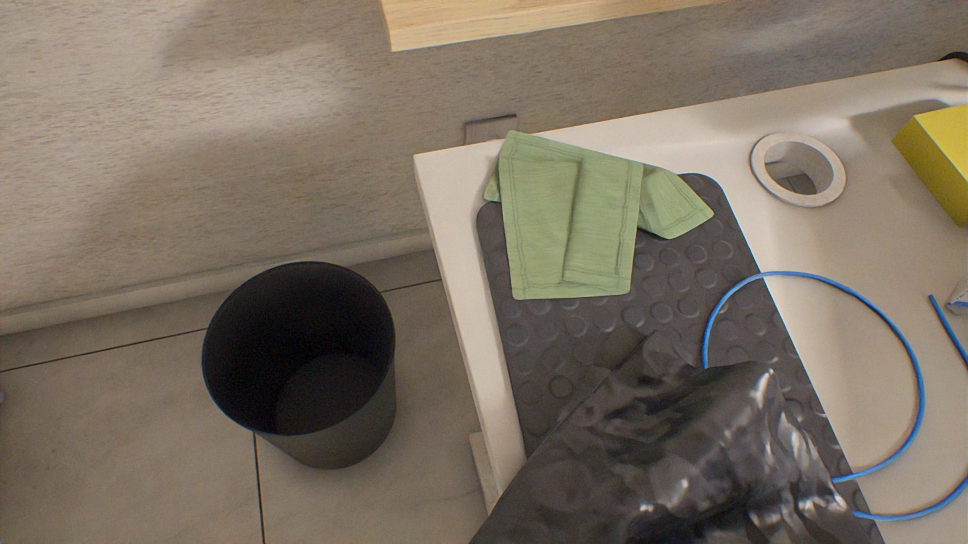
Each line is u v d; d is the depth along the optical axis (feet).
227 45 2.599
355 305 3.318
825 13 3.368
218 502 3.435
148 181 3.133
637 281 1.485
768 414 1.145
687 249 1.535
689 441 1.083
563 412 1.318
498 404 1.339
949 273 1.548
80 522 3.357
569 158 1.672
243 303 3.057
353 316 3.440
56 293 3.706
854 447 1.325
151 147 2.954
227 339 3.037
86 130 2.778
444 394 3.787
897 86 1.863
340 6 2.581
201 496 3.446
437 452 3.616
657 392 1.293
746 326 1.439
